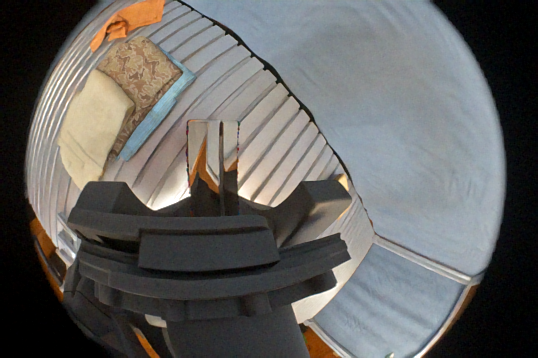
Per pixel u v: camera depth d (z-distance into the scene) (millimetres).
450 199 134
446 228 172
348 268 605
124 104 122
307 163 332
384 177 300
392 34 64
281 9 115
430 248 297
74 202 112
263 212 80
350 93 196
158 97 166
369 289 535
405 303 305
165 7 112
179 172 220
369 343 258
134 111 148
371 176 342
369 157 290
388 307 366
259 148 275
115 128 132
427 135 124
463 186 90
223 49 205
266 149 294
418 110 115
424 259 361
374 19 64
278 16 130
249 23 167
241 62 236
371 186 367
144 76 133
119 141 147
